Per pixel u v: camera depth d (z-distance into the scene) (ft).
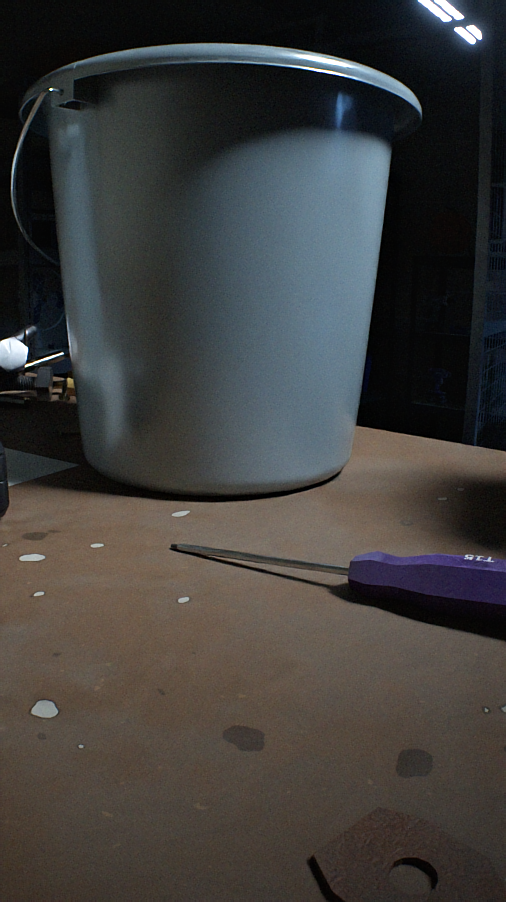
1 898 0.453
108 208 1.271
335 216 1.300
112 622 0.905
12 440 1.930
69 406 2.464
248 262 1.256
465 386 14.768
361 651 0.841
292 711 0.716
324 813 0.563
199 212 1.220
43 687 0.745
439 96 13.783
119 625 0.897
